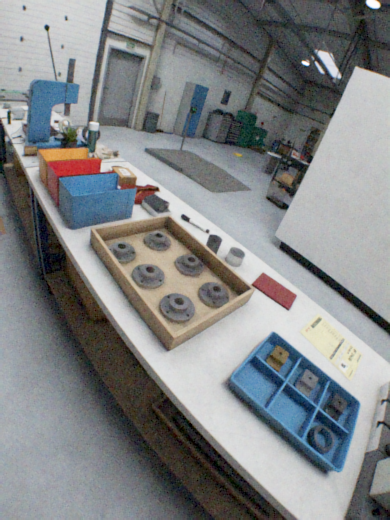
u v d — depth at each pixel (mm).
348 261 2356
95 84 4800
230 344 561
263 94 9367
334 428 419
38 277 1493
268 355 561
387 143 1790
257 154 9276
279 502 300
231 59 6888
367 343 2004
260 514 643
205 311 617
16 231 1757
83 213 704
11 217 1869
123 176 1045
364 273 2260
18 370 988
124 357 1088
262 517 635
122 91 5607
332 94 10307
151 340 504
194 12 5091
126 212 836
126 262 663
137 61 5286
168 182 3627
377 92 1697
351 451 395
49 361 1094
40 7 2991
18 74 3536
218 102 8034
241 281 685
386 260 2072
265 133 10109
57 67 3976
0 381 908
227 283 726
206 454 815
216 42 6211
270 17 5966
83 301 1210
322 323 723
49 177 791
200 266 743
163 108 6710
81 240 688
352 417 440
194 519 731
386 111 1704
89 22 3759
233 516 653
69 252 648
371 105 1774
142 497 754
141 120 6241
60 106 4578
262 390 477
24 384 950
